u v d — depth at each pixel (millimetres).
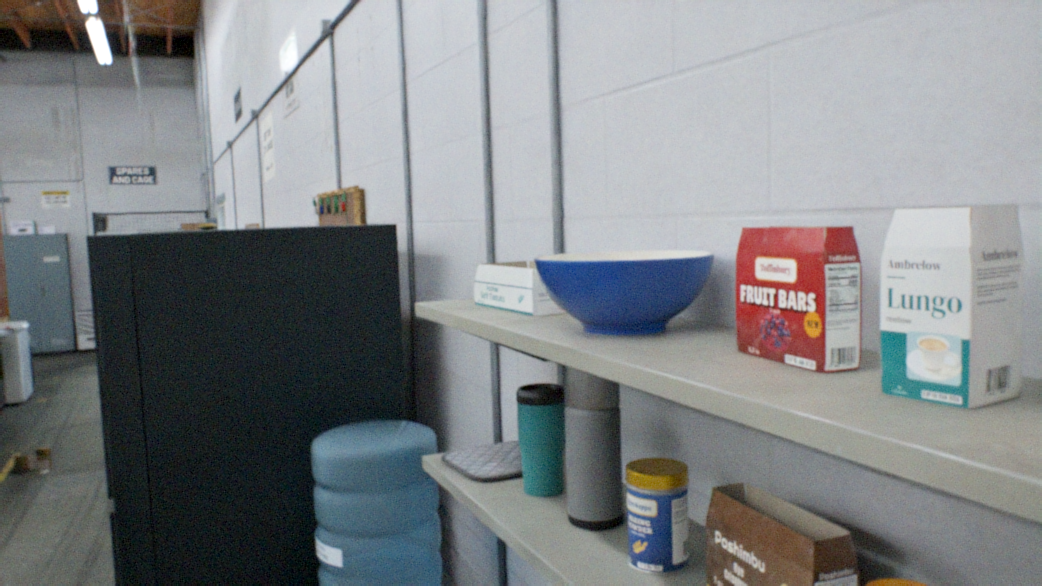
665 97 1216
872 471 904
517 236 1753
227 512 2019
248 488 2035
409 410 2643
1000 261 627
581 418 1182
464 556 2230
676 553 1040
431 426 2431
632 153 1311
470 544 2177
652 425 1311
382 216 2789
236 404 2009
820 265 767
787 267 812
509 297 1358
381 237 2122
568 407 1208
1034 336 725
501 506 1307
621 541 1151
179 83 13217
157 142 13152
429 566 1764
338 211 3168
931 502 836
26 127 12420
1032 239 720
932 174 808
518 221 1742
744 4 1043
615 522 1201
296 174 4406
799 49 961
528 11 1627
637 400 1348
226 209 8959
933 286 634
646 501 1035
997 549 772
